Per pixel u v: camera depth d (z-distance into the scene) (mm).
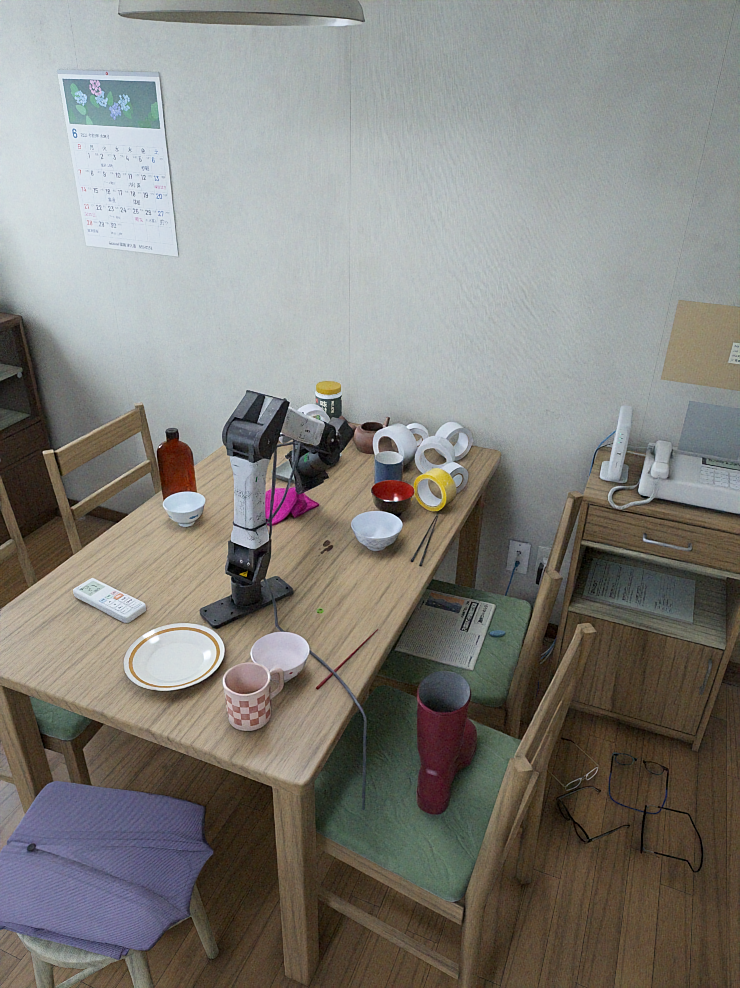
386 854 1402
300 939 1521
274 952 1665
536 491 2370
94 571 1710
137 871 1324
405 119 2009
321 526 1896
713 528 1847
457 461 2224
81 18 2228
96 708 1349
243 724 1296
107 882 1297
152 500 1992
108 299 2673
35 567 2908
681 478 1881
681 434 1992
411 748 1620
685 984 1623
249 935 1696
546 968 1646
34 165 2532
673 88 1750
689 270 1913
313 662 1464
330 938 1694
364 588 1674
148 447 2354
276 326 2458
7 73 2410
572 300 2058
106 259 2596
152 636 1493
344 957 1658
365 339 2355
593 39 1766
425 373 2330
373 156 2086
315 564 1751
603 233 1950
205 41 2118
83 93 2334
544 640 2593
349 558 1775
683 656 2049
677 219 1871
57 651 1477
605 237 1953
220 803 1997
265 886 1798
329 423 1750
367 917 1550
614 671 2159
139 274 2572
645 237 1917
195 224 2399
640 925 1733
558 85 1836
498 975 1632
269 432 1440
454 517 1946
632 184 1873
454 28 1866
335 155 2125
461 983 1464
